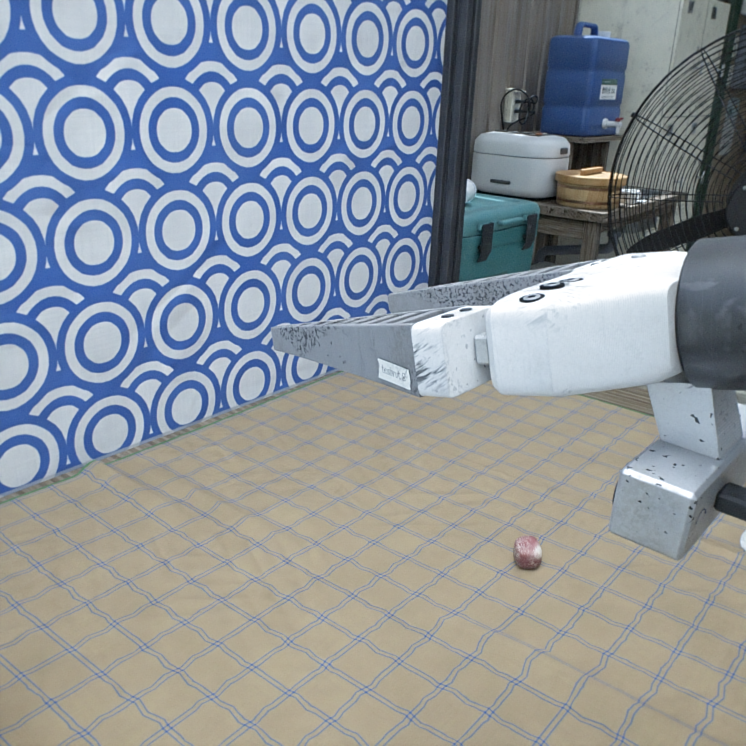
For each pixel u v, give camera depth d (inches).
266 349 43.87
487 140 111.62
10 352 32.19
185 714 22.67
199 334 39.79
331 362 12.33
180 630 26.03
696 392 10.60
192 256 38.19
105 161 33.31
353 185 46.04
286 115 40.58
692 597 28.71
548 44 128.46
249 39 37.52
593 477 37.26
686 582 29.66
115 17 32.02
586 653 25.76
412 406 44.39
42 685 23.50
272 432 40.49
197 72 35.73
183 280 38.13
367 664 24.88
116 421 37.18
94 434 36.40
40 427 34.13
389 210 49.29
